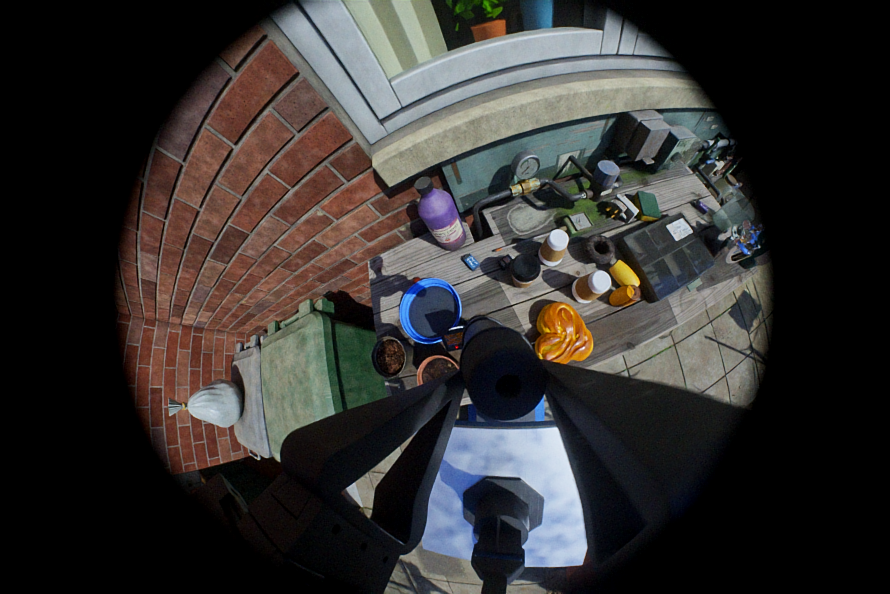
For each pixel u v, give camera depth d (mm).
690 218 312
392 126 321
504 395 58
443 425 65
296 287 697
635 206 386
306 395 432
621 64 181
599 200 362
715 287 253
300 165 285
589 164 421
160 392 360
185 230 249
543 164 414
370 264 644
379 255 641
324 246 540
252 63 96
